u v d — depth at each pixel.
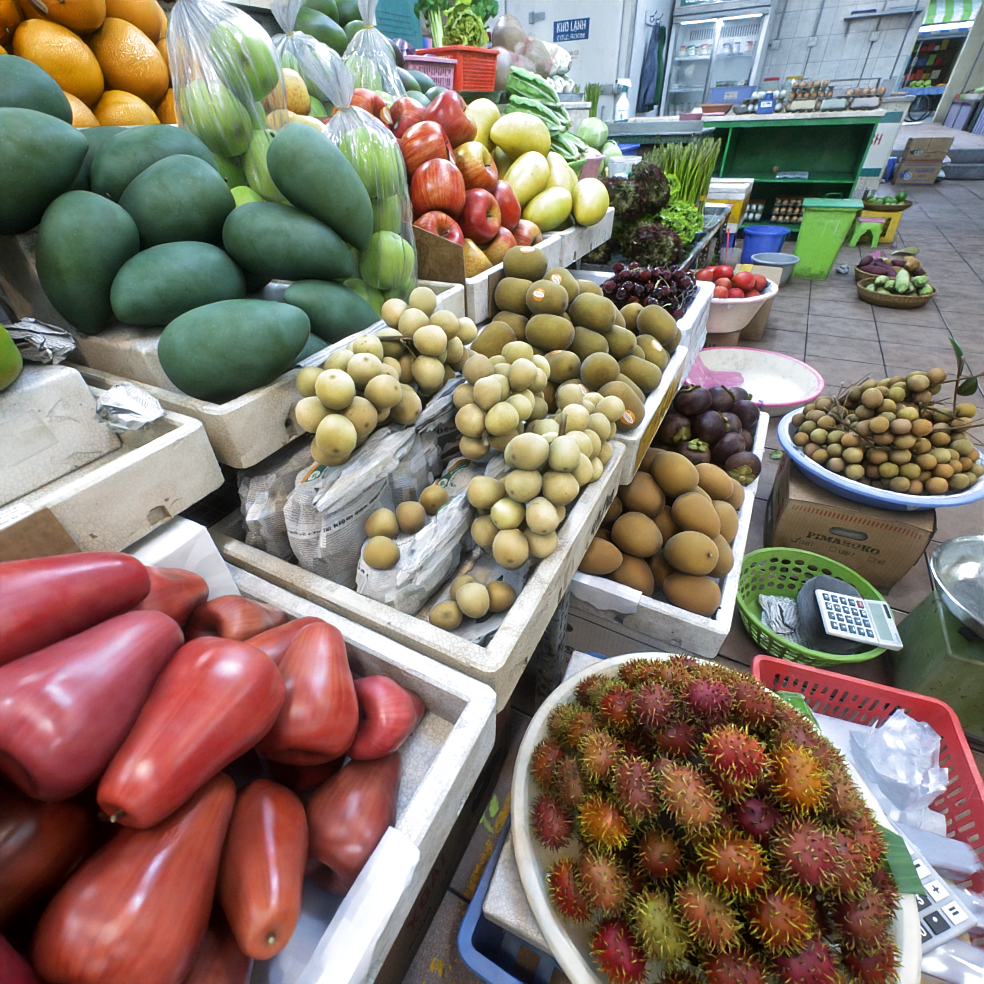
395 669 0.420
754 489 0.934
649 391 0.758
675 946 0.391
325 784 0.336
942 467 0.986
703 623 0.687
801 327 2.479
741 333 2.367
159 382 0.499
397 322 0.562
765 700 0.478
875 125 3.355
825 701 0.846
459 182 0.755
